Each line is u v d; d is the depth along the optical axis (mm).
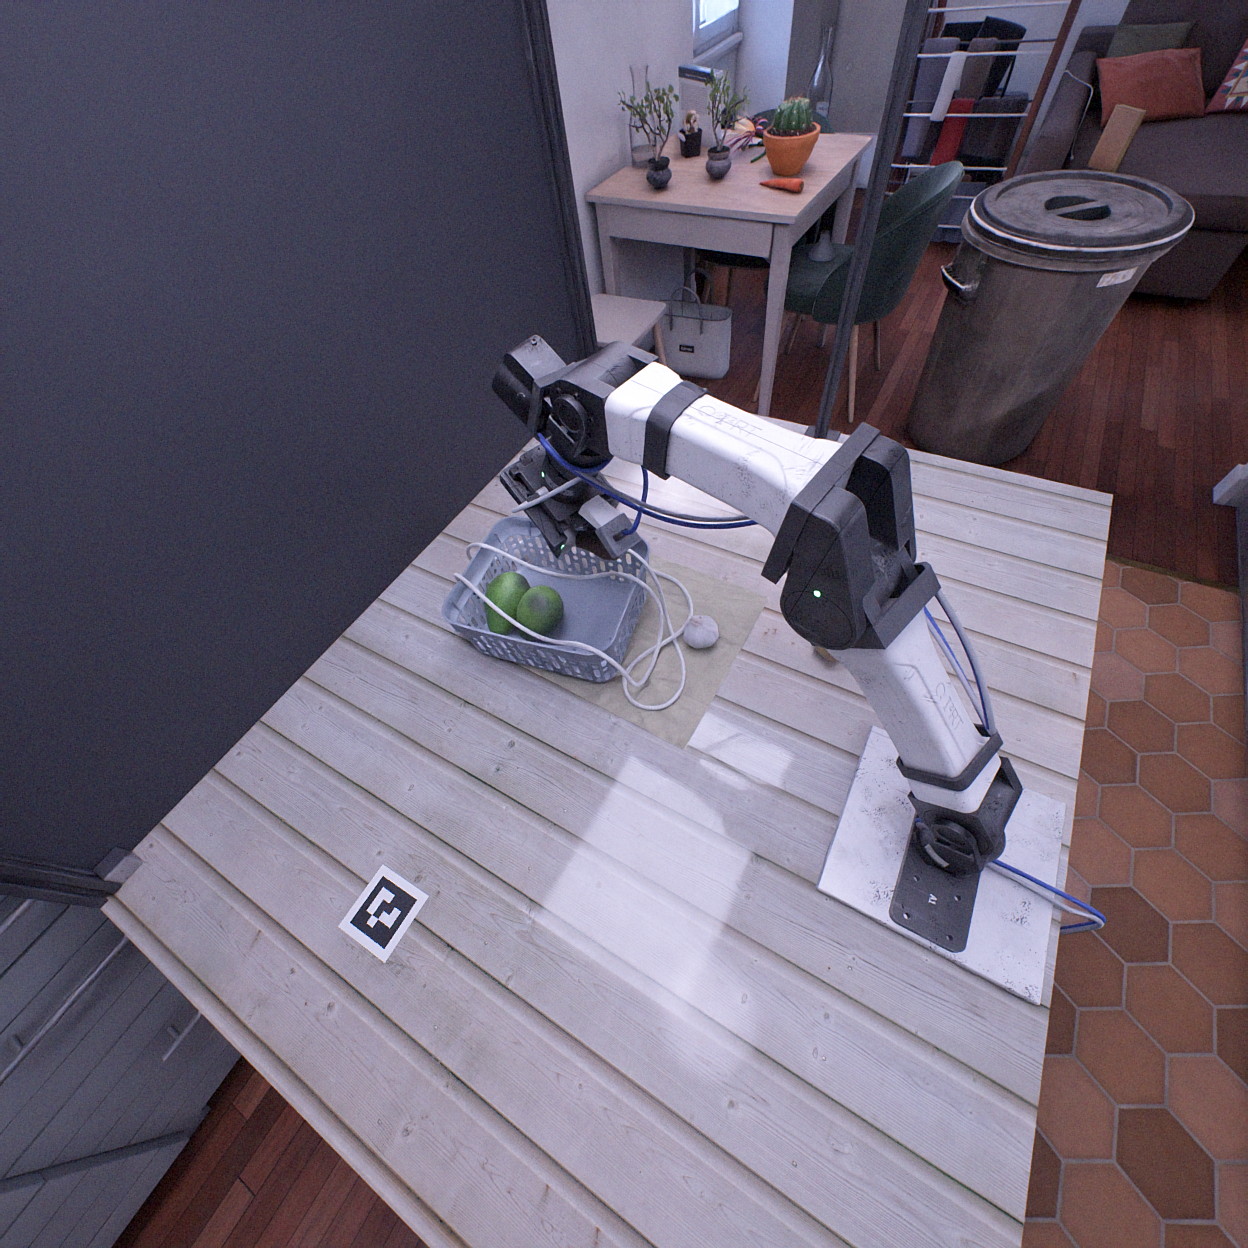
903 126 2672
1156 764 1337
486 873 620
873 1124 469
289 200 576
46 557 509
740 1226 443
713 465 381
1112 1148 974
